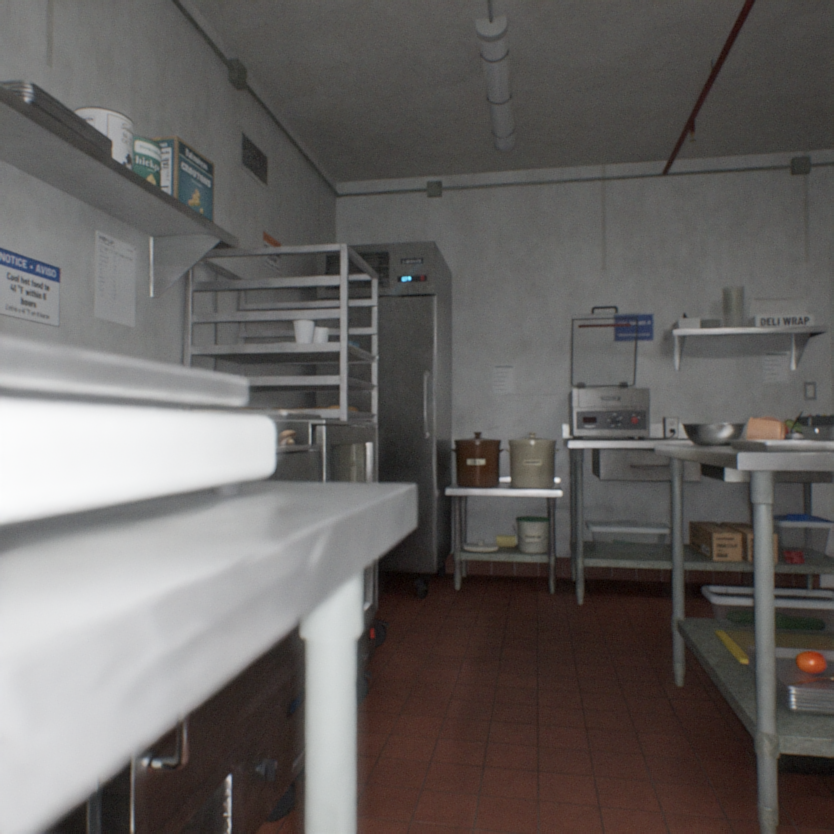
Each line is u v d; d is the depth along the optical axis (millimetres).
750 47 3070
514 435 4467
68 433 301
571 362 4220
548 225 4472
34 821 146
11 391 310
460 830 1600
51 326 1943
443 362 4112
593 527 3856
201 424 422
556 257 4456
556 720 2210
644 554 3829
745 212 4255
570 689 2476
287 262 3801
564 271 4444
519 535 4116
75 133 1607
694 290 4294
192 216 2151
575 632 3179
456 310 4563
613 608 3611
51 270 1944
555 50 3096
